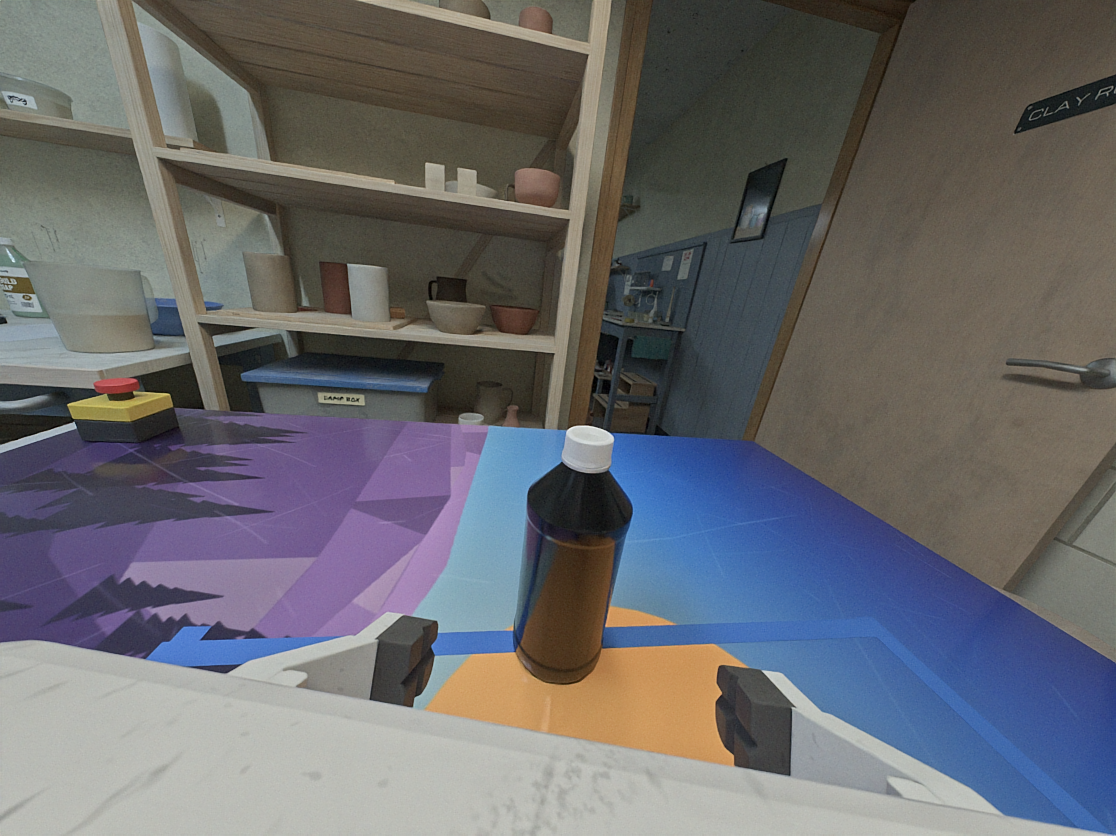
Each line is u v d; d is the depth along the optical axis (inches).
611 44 41.51
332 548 13.33
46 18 35.05
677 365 103.92
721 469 23.93
